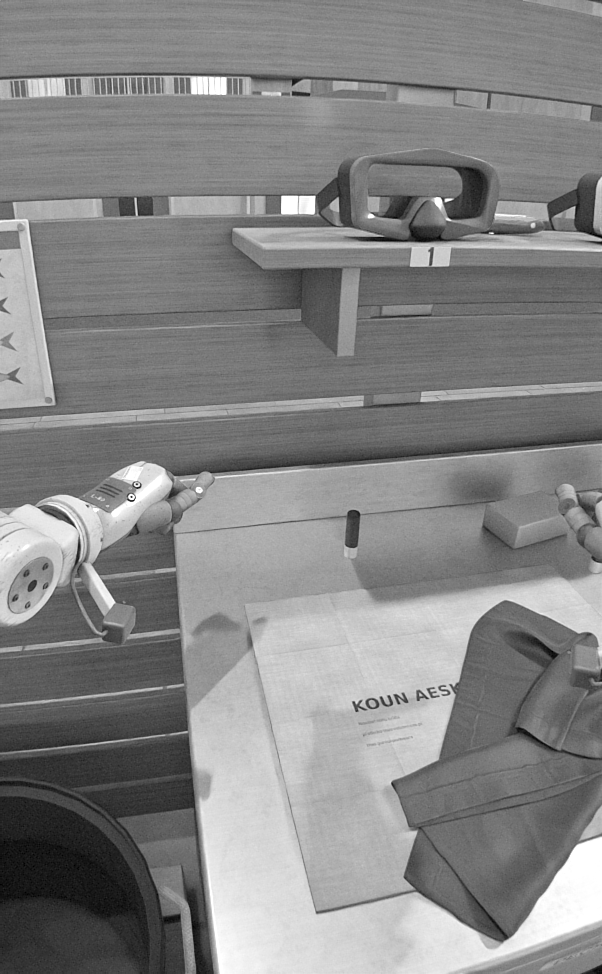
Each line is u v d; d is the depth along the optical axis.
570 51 0.657
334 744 0.511
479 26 0.629
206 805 0.460
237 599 0.698
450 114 0.671
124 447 0.786
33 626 0.892
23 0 0.536
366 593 0.702
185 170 0.647
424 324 0.790
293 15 0.593
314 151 0.663
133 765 1.088
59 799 0.839
